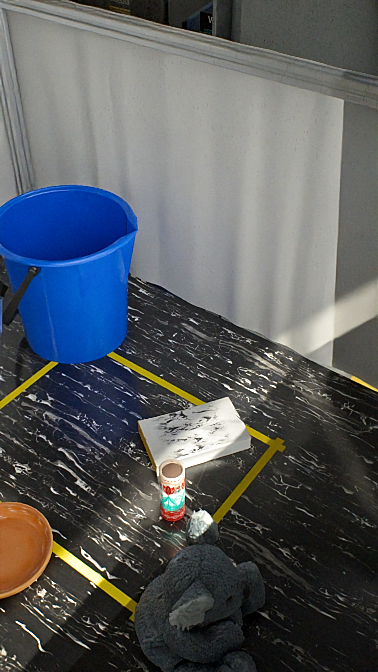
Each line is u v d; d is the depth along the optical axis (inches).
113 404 49.79
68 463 45.75
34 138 59.71
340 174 42.77
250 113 44.34
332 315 49.76
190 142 48.79
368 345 49.33
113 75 49.90
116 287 50.19
